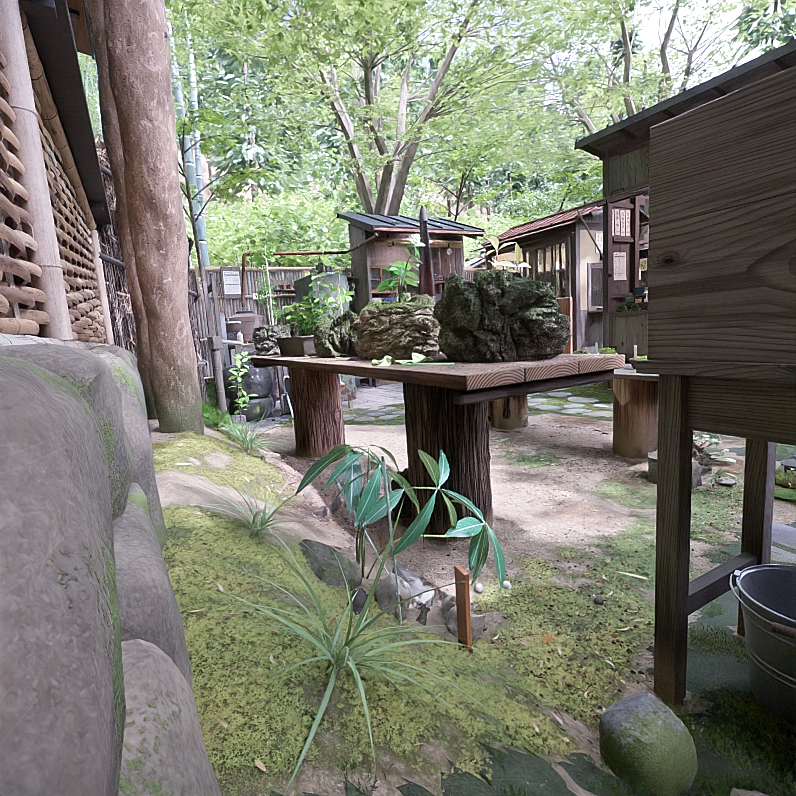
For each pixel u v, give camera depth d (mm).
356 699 657
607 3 4920
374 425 4038
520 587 1428
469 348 1529
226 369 4540
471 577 1509
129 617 446
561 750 786
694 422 871
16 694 123
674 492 902
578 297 6688
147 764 257
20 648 133
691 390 868
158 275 1817
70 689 137
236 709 521
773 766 822
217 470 1765
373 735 593
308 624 835
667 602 944
